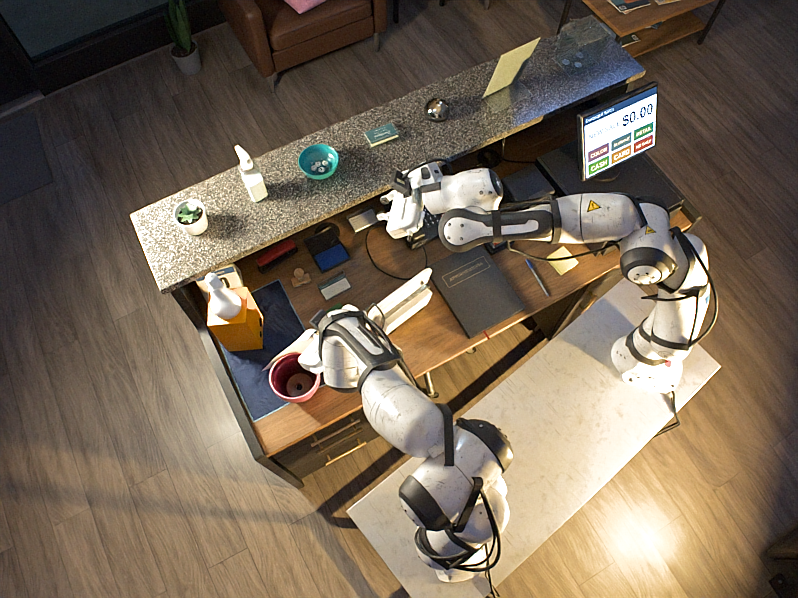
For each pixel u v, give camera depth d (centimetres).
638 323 179.9
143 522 226.2
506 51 335.2
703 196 291.2
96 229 285.0
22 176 299.5
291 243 187.9
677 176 296.6
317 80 325.8
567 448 163.8
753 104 318.9
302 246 192.4
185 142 307.8
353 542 223.3
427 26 344.5
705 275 125.5
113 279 272.9
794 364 252.2
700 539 221.5
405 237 190.2
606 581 215.9
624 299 183.5
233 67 331.2
